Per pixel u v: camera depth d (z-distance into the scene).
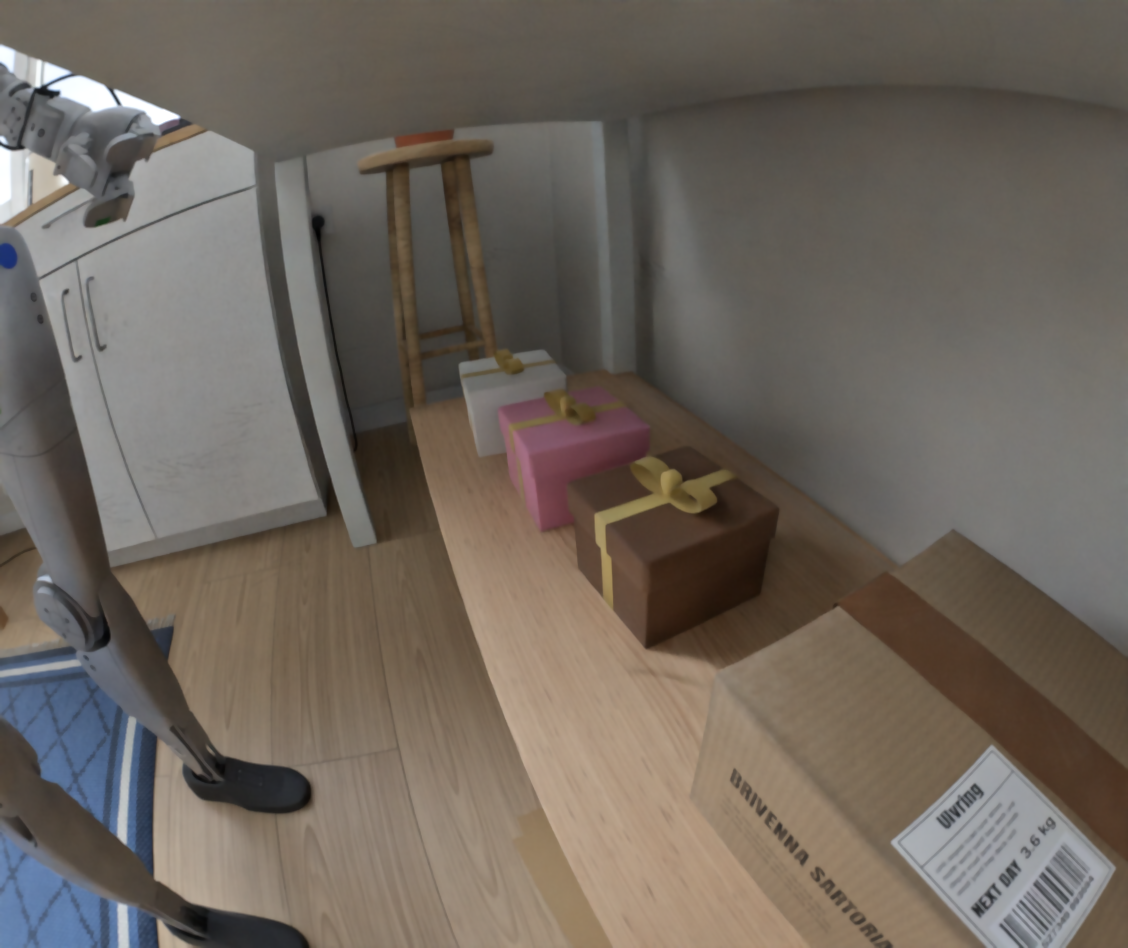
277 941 0.295
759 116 0.590
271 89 0.267
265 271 0.784
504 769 0.577
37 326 0.226
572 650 0.454
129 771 0.447
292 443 0.934
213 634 0.747
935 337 0.458
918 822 0.150
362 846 0.458
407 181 0.940
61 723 0.465
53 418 0.250
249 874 0.380
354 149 1.116
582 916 0.385
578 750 0.362
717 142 0.690
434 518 1.067
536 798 0.540
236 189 0.692
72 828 0.159
